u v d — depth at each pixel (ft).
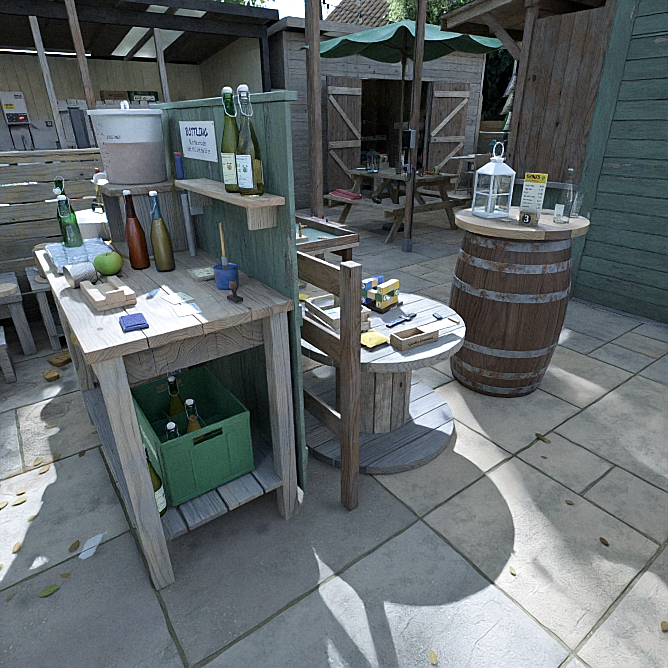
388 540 5.385
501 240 7.003
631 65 9.855
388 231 20.095
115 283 4.687
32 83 22.872
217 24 19.690
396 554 5.193
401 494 6.027
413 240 18.580
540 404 7.874
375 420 6.820
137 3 17.955
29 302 11.114
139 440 4.082
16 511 5.826
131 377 4.044
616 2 9.755
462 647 4.273
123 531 5.526
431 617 4.533
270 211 4.295
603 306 11.707
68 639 4.379
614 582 4.851
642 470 6.385
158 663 4.173
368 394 6.646
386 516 5.690
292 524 5.598
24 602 4.719
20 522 5.668
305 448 5.351
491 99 37.798
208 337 4.360
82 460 6.690
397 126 34.561
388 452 6.553
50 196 10.636
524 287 7.047
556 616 4.533
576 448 6.823
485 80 36.625
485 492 6.036
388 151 38.284
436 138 28.944
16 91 22.617
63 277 5.248
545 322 7.296
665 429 7.219
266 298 4.571
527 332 7.314
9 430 7.371
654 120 9.783
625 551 5.195
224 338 4.467
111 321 4.076
